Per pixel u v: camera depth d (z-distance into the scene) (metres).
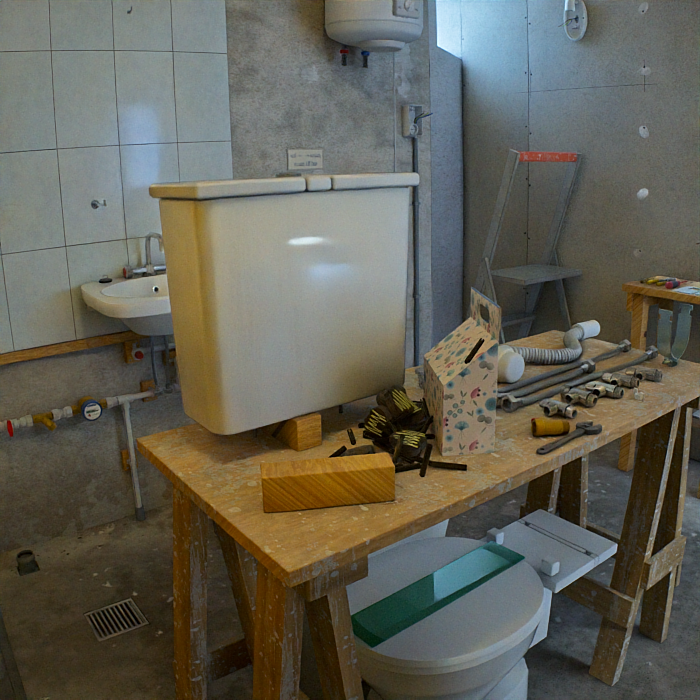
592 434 1.057
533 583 1.229
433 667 1.046
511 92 3.058
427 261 2.985
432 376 1.062
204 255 0.900
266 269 0.950
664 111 2.459
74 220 2.060
